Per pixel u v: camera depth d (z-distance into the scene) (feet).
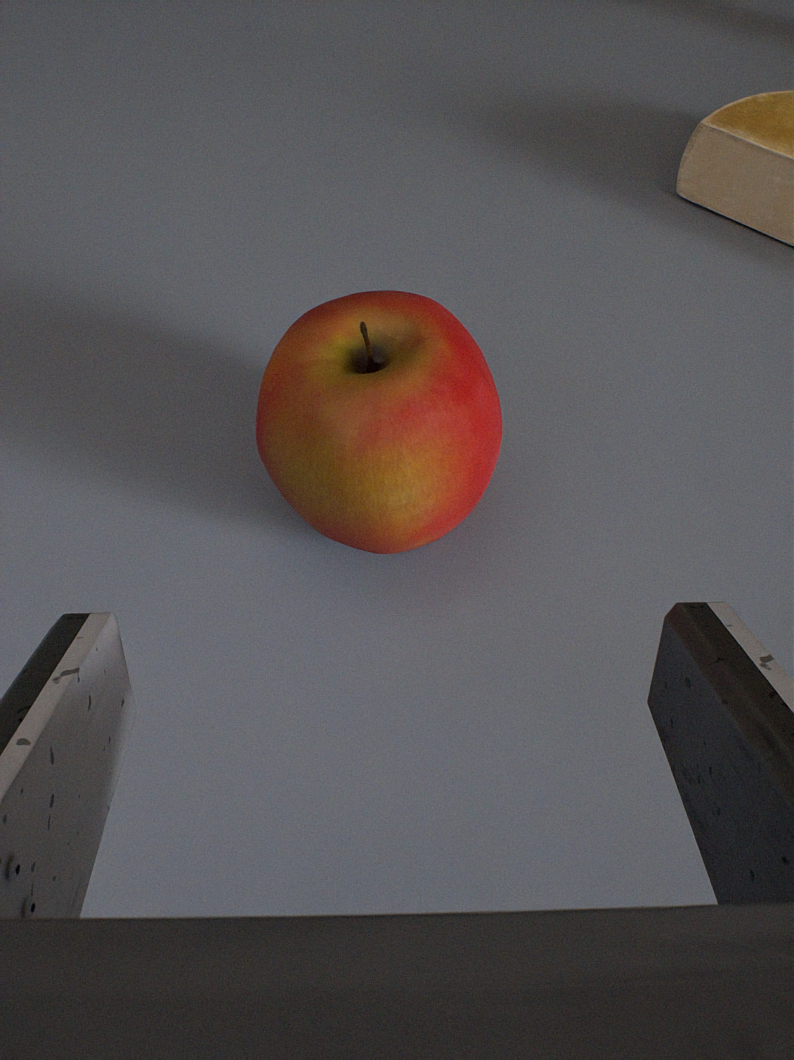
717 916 0.181
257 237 0.948
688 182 0.957
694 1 1.259
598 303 0.884
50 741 0.306
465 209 0.973
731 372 0.829
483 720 0.633
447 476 0.591
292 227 0.957
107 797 0.370
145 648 0.668
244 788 0.606
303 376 0.590
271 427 0.608
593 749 0.620
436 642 0.669
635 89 1.117
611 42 1.188
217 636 0.673
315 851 0.581
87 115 1.091
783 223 0.918
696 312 0.876
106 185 1.005
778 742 0.288
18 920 0.181
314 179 1.007
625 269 0.914
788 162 0.870
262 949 0.175
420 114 1.084
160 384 0.824
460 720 0.633
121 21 1.233
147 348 0.852
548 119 1.077
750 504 0.741
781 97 0.937
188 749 0.622
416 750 0.621
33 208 0.982
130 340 0.858
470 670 0.656
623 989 0.167
